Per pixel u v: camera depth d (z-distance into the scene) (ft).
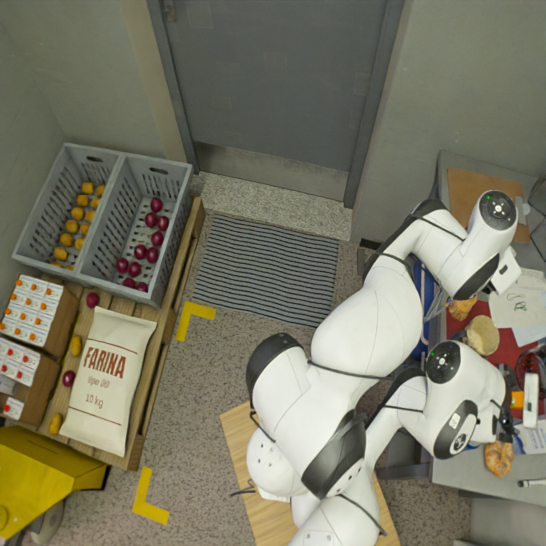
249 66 5.136
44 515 4.570
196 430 5.632
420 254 2.262
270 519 3.455
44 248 6.181
